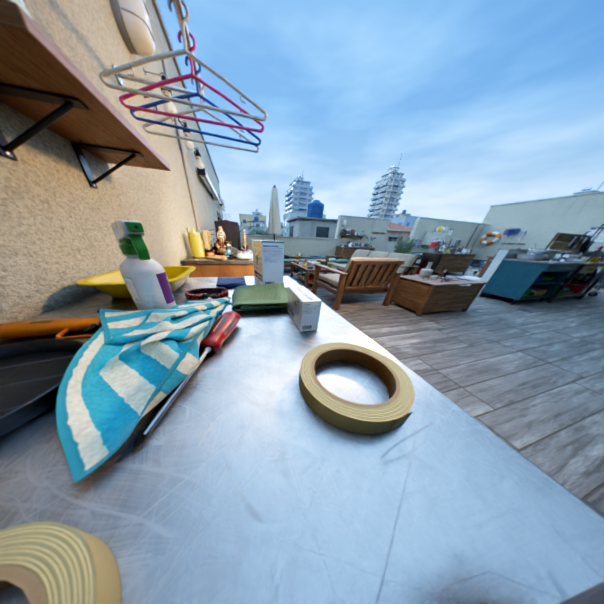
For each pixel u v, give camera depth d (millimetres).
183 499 96
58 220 351
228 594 71
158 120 622
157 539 83
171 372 147
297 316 282
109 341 219
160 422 135
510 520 93
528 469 115
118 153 435
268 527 88
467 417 149
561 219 5570
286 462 114
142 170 699
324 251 5959
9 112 289
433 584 75
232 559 79
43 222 323
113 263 491
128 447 118
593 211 5059
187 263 1035
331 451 121
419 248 7003
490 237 7179
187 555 79
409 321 1842
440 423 143
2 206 269
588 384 1066
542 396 965
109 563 73
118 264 510
